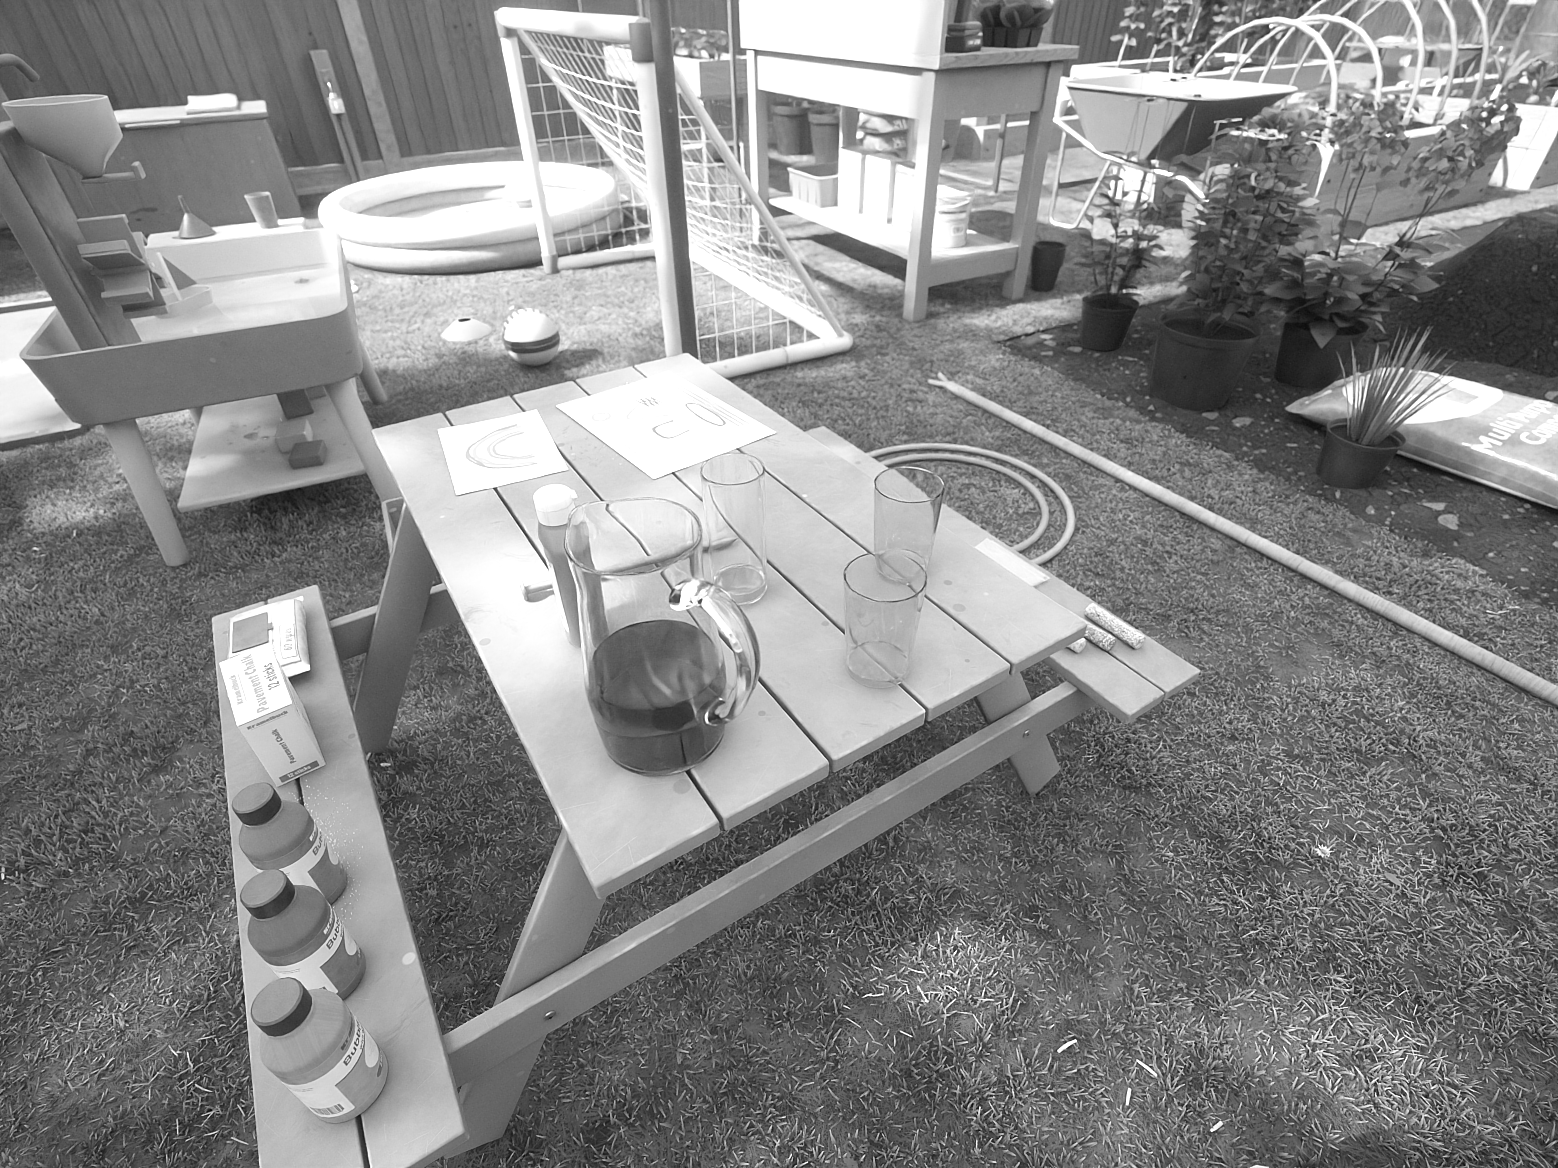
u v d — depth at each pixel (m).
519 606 0.836
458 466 1.078
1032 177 2.884
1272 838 1.177
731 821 0.628
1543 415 1.982
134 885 1.150
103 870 1.178
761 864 0.867
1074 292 3.228
